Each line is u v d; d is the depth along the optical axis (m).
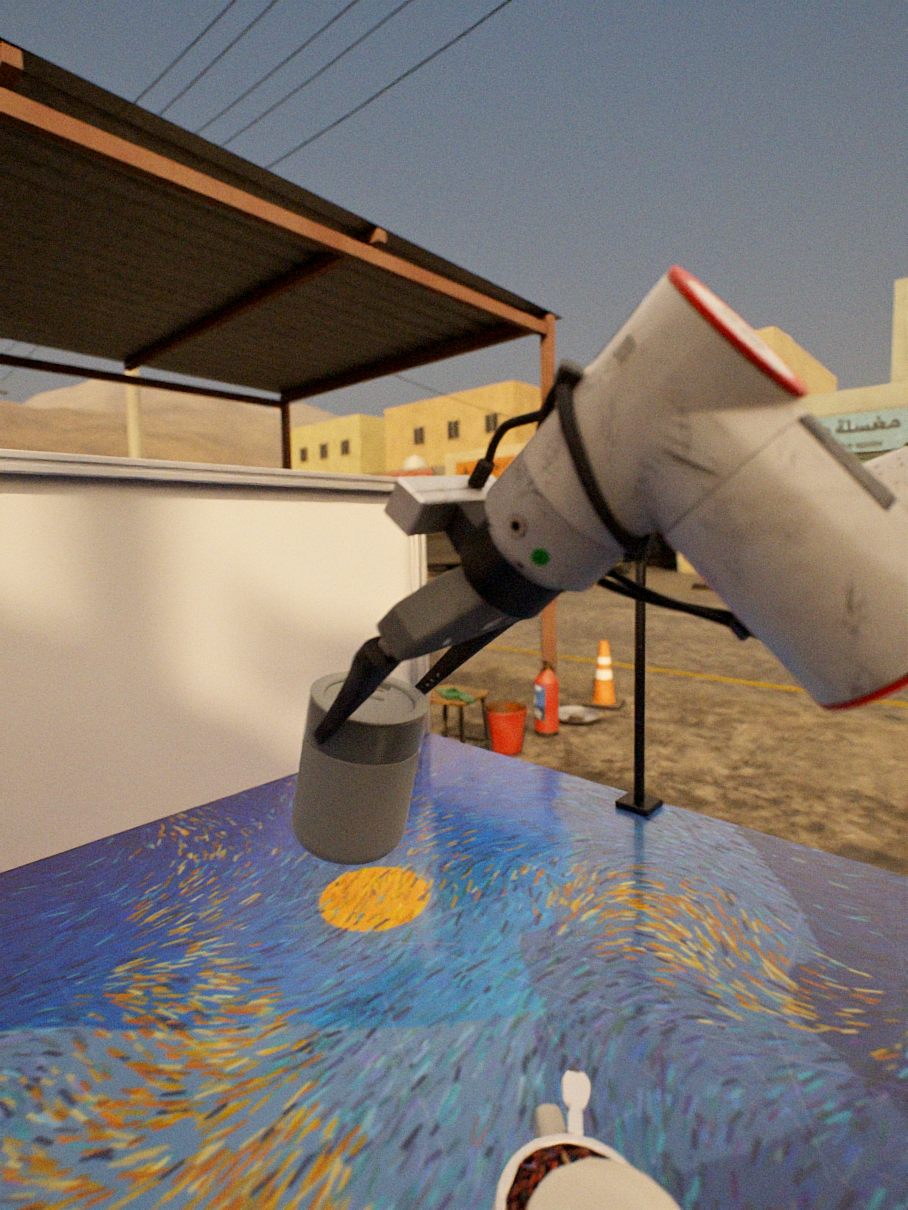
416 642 0.327
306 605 1.247
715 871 0.863
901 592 0.229
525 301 4.304
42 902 0.817
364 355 5.515
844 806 2.782
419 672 1.451
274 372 6.041
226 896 0.823
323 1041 0.584
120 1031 0.600
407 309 4.466
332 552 1.288
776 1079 0.536
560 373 0.286
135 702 1.016
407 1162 0.470
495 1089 0.531
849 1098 0.517
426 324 4.745
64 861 0.920
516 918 0.765
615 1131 0.492
